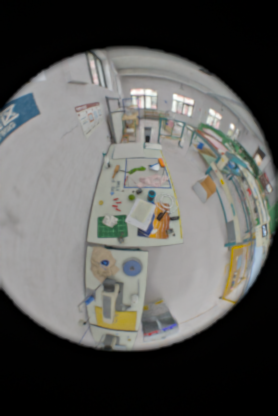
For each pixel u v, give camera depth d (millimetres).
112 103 1385
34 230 270
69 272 447
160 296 841
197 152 2532
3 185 101
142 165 1151
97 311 356
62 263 413
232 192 1546
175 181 1935
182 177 1976
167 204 856
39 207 324
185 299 650
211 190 1655
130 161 1211
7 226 112
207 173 1865
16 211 176
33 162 256
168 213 812
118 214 865
